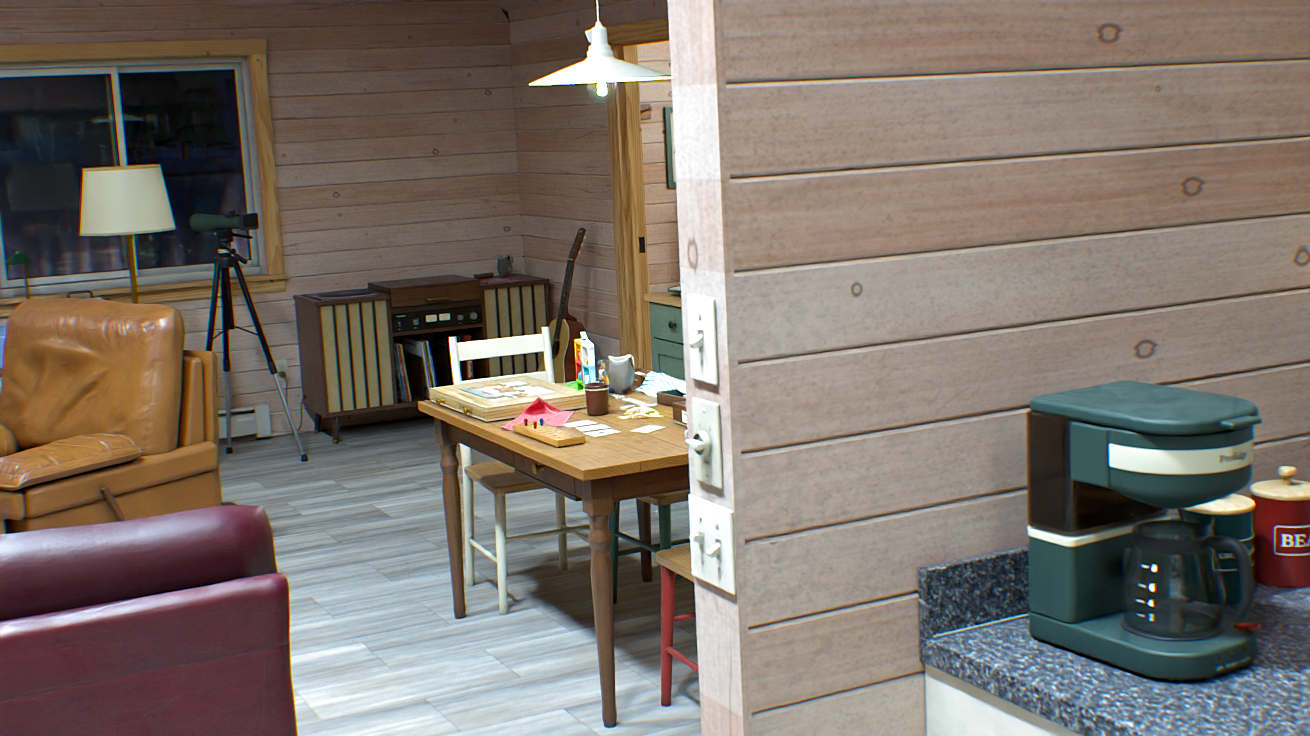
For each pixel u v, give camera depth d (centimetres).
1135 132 237.2
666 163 966.6
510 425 484.0
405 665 500.4
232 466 806.2
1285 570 242.1
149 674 293.0
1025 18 225.5
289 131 861.3
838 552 221.5
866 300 218.7
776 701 219.7
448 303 866.7
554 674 485.9
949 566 228.0
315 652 516.8
